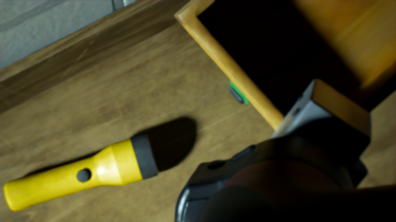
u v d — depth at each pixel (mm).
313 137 579
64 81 1054
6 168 1019
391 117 1000
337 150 577
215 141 1008
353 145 573
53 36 992
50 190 970
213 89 1034
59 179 969
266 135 1005
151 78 1048
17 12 913
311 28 697
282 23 697
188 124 1020
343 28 697
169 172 998
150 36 1065
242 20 696
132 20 1007
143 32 1047
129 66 1057
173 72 1048
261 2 695
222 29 697
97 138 1023
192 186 534
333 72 700
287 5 696
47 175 974
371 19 697
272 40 698
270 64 699
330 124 574
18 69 980
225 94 1030
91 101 1043
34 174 985
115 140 1020
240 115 1018
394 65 678
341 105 602
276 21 697
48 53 985
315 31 697
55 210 993
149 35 1061
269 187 463
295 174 484
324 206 422
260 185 470
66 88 1053
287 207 429
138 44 1068
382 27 697
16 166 1019
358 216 409
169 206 982
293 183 467
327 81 700
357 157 574
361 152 573
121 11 997
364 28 697
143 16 1012
